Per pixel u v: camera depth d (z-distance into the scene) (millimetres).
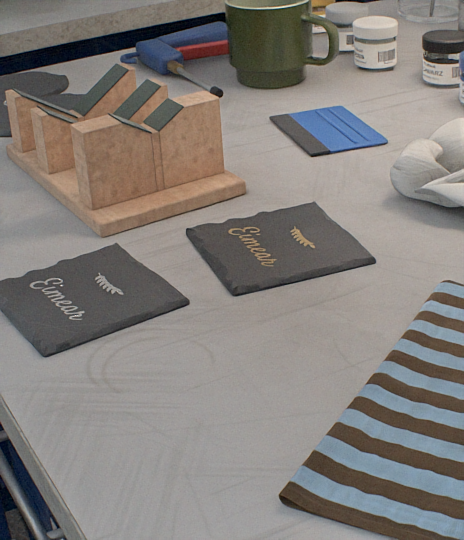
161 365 571
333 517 449
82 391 552
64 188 771
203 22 1244
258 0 1016
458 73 954
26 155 838
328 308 615
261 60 965
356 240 681
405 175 727
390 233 698
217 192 754
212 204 757
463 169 706
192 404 536
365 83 987
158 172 748
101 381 560
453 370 541
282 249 676
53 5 1197
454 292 611
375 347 574
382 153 826
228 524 453
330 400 532
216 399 539
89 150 711
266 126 896
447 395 521
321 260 659
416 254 669
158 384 554
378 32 994
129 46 1210
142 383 556
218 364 568
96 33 1143
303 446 499
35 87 1023
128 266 668
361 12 1057
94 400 544
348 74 1015
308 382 548
